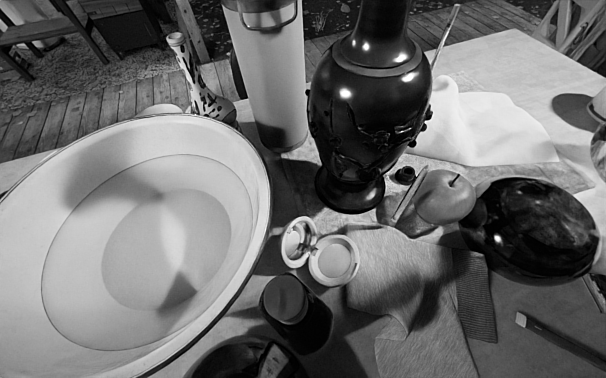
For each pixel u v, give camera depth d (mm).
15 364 179
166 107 393
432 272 279
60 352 205
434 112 357
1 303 215
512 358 239
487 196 284
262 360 210
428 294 270
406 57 179
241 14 213
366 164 232
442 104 357
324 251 287
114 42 2273
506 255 258
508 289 273
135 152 323
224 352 217
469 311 261
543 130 374
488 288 272
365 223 315
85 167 299
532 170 352
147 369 166
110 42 2263
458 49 537
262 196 239
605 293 261
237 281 196
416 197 294
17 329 208
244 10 221
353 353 248
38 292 241
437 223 287
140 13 2175
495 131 382
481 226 276
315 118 224
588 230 249
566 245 243
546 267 245
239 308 275
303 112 343
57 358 197
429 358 240
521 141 368
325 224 322
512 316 258
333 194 333
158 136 319
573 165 354
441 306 263
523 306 263
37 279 248
